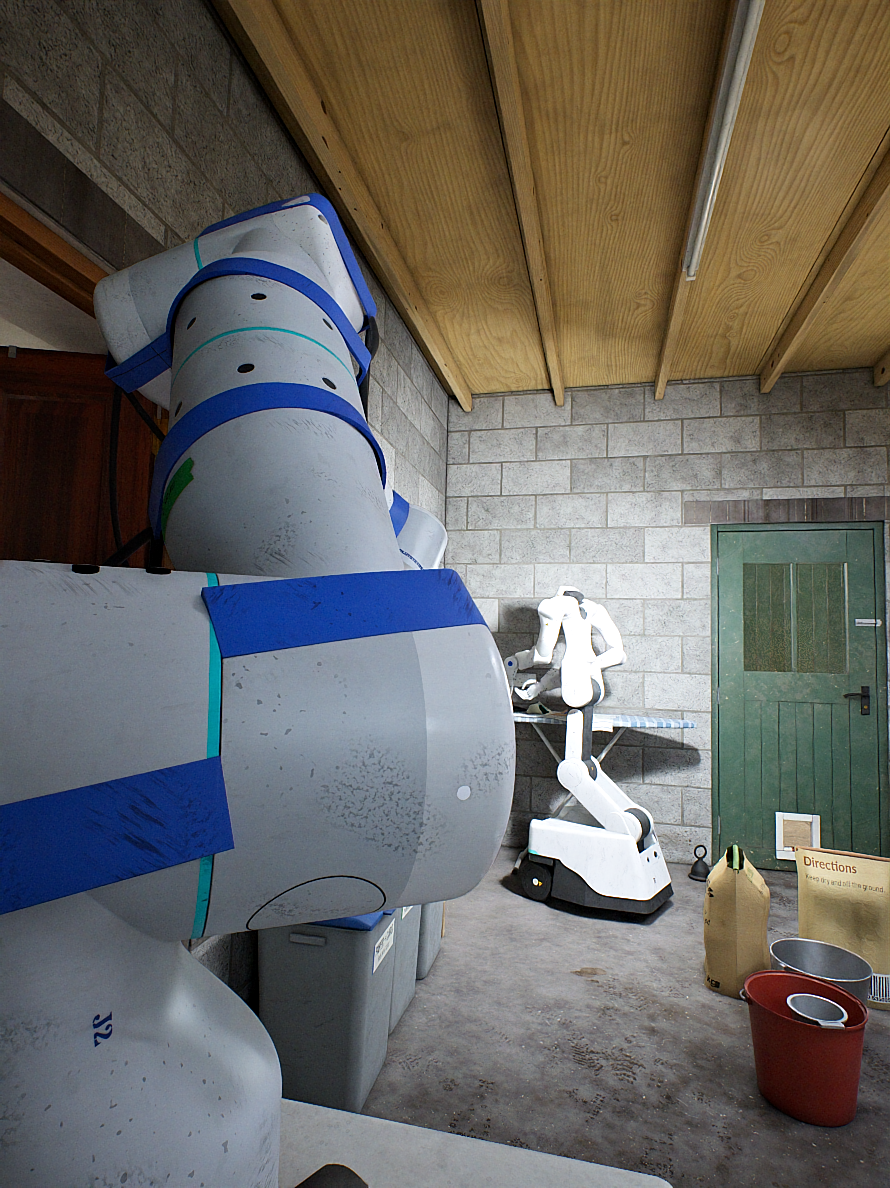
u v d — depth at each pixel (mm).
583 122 2109
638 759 3974
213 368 310
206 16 1729
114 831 162
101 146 1373
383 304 3126
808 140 2159
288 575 233
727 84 1765
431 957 2544
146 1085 173
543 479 4242
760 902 2386
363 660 199
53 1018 158
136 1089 171
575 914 3098
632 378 4080
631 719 3665
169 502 278
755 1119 1764
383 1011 1915
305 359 321
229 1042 206
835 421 3855
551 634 3316
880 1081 1935
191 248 460
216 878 177
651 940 2840
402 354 3427
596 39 1821
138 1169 163
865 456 3803
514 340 3617
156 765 167
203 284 370
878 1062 2026
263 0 1691
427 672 205
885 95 1979
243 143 1912
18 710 158
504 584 4251
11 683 160
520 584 4227
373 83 1983
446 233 2695
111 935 171
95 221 1353
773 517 3892
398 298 3210
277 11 1764
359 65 1923
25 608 174
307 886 190
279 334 328
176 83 1613
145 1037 179
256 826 177
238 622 192
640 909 2986
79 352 1722
